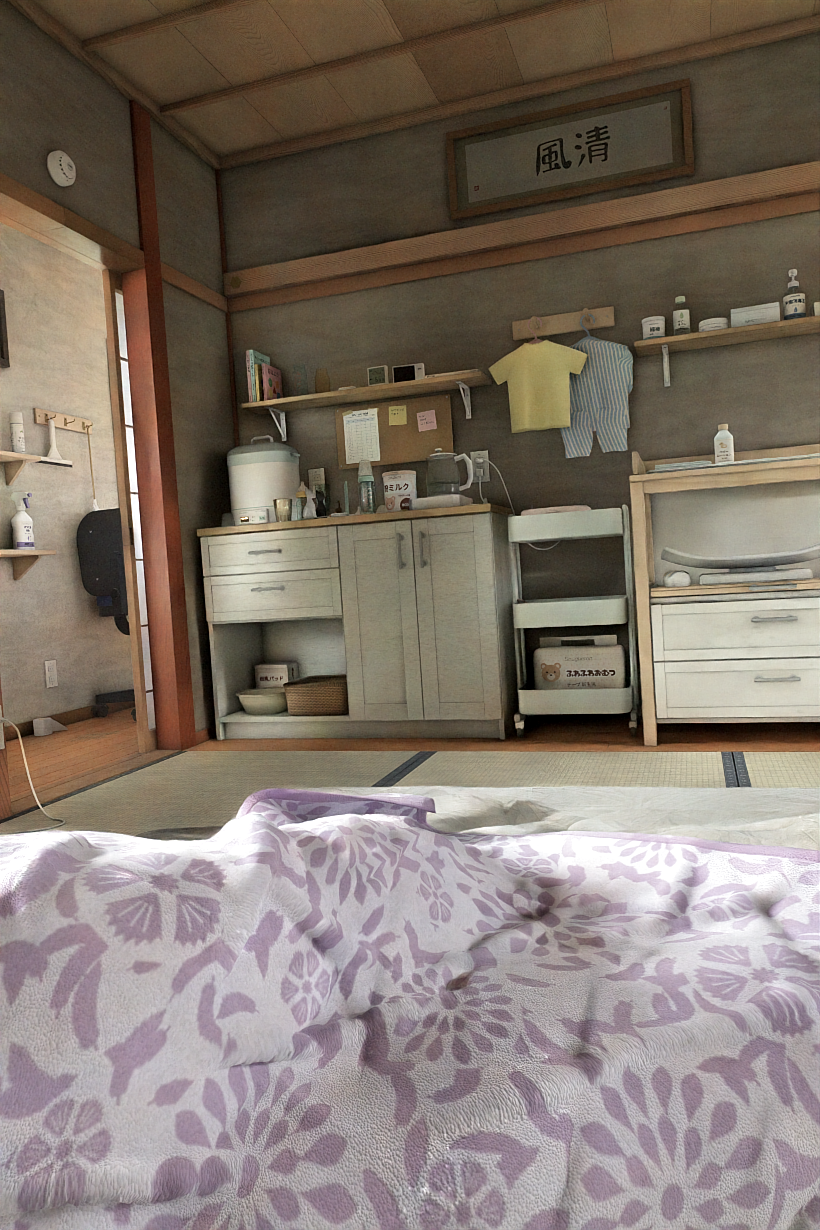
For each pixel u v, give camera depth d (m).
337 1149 0.502
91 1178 0.451
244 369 3.758
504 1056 0.566
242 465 3.437
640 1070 0.577
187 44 2.924
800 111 3.046
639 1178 0.534
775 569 2.833
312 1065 0.562
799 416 3.102
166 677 3.249
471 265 3.419
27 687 3.856
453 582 3.074
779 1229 0.569
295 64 3.077
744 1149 0.564
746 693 2.704
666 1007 0.628
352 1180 0.490
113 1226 0.454
